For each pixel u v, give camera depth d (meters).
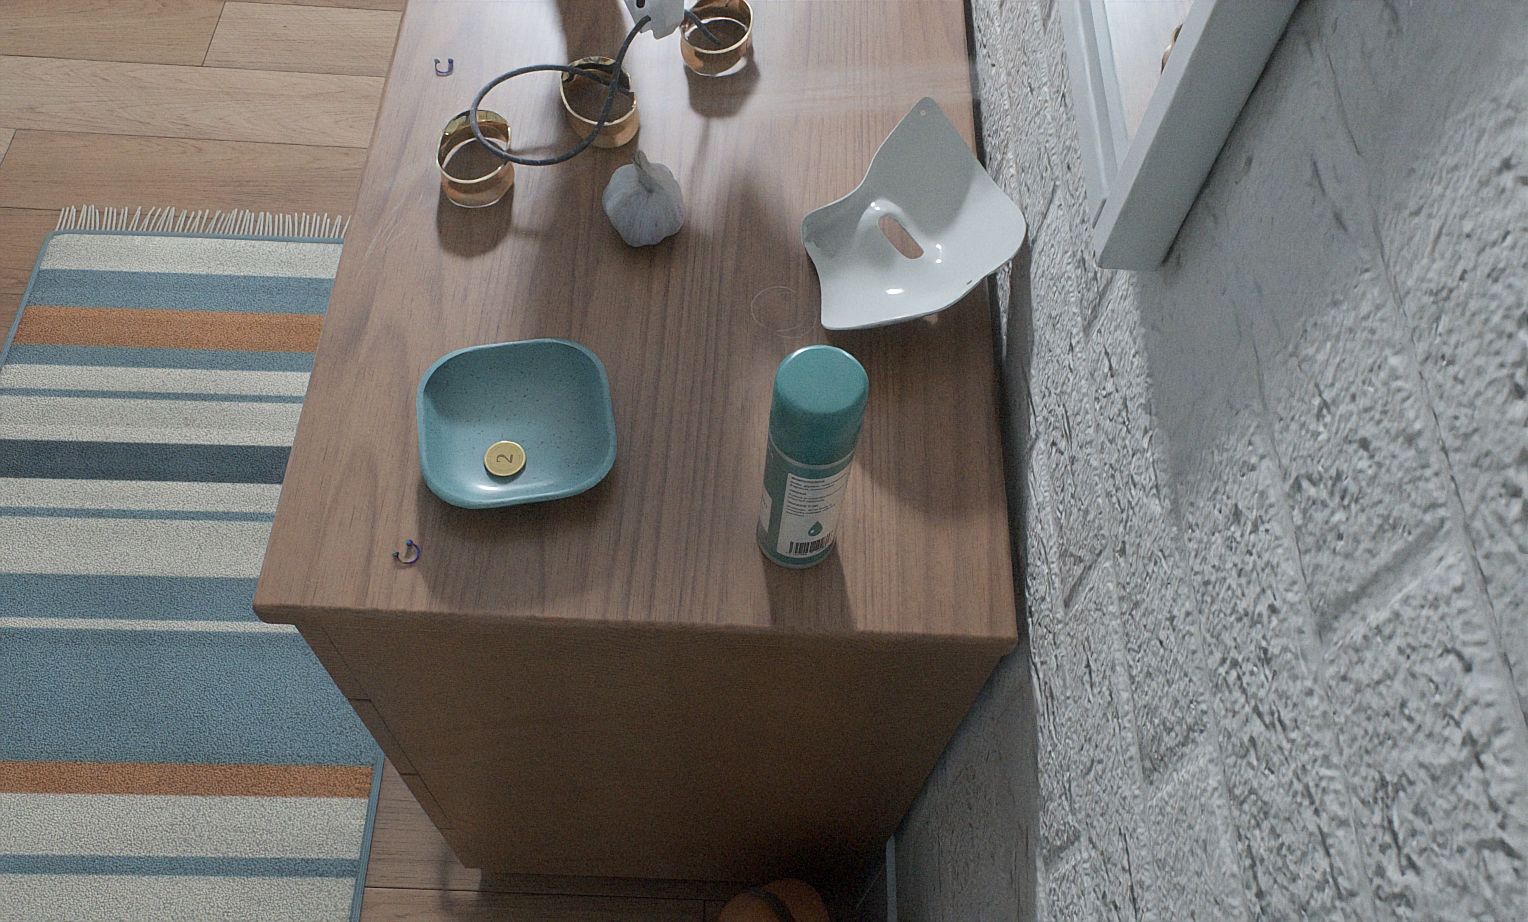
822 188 0.883
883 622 0.716
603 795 1.060
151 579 1.570
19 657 1.510
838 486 0.656
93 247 1.830
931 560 0.738
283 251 1.847
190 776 1.449
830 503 0.669
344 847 1.418
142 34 2.070
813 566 0.732
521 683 0.822
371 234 0.841
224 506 1.628
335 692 1.509
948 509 0.756
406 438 0.761
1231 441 0.465
